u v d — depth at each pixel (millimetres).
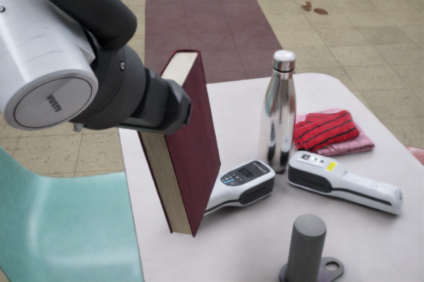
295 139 1104
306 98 1281
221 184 906
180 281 798
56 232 1304
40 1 331
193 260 834
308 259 737
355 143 1081
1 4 318
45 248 1252
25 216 1302
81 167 2230
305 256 734
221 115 1214
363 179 939
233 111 1229
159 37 3432
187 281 798
